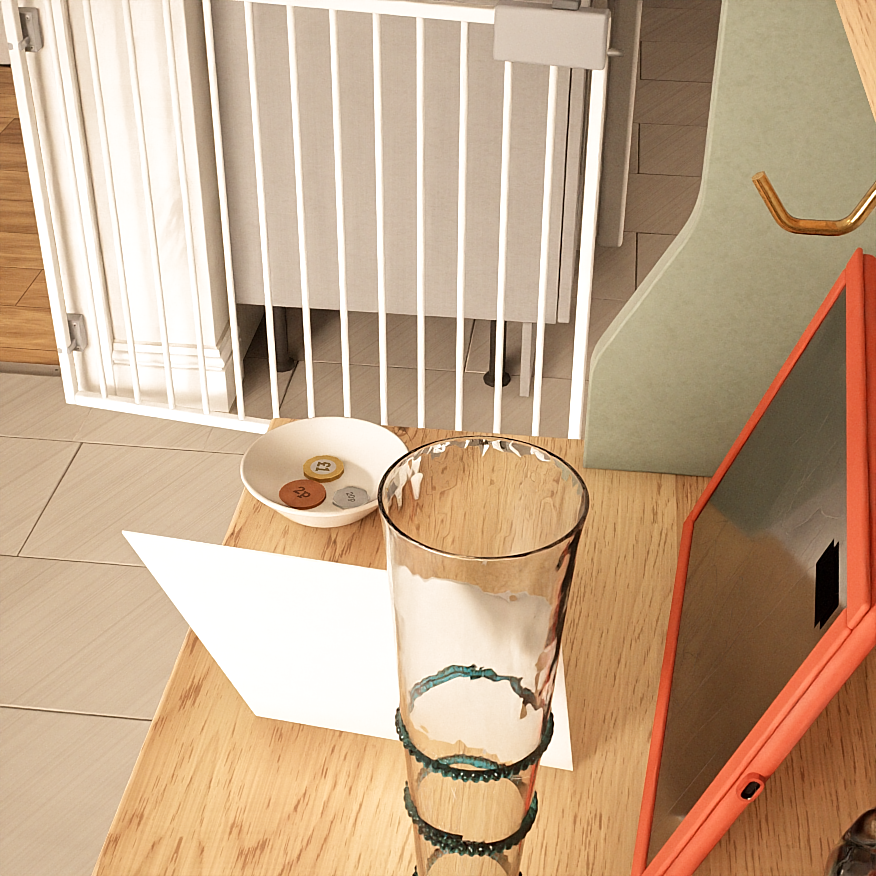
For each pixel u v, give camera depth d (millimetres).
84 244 2272
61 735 1870
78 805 1773
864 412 550
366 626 527
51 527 2229
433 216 2368
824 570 511
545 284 2098
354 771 648
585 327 2113
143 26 2144
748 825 624
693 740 581
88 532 2219
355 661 568
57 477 2336
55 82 2126
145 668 1972
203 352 2328
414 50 2218
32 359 2637
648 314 780
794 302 766
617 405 814
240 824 623
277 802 633
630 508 810
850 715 678
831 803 634
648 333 787
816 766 652
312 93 2276
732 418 810
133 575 2134
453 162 2312
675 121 3589
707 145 727
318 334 2718
